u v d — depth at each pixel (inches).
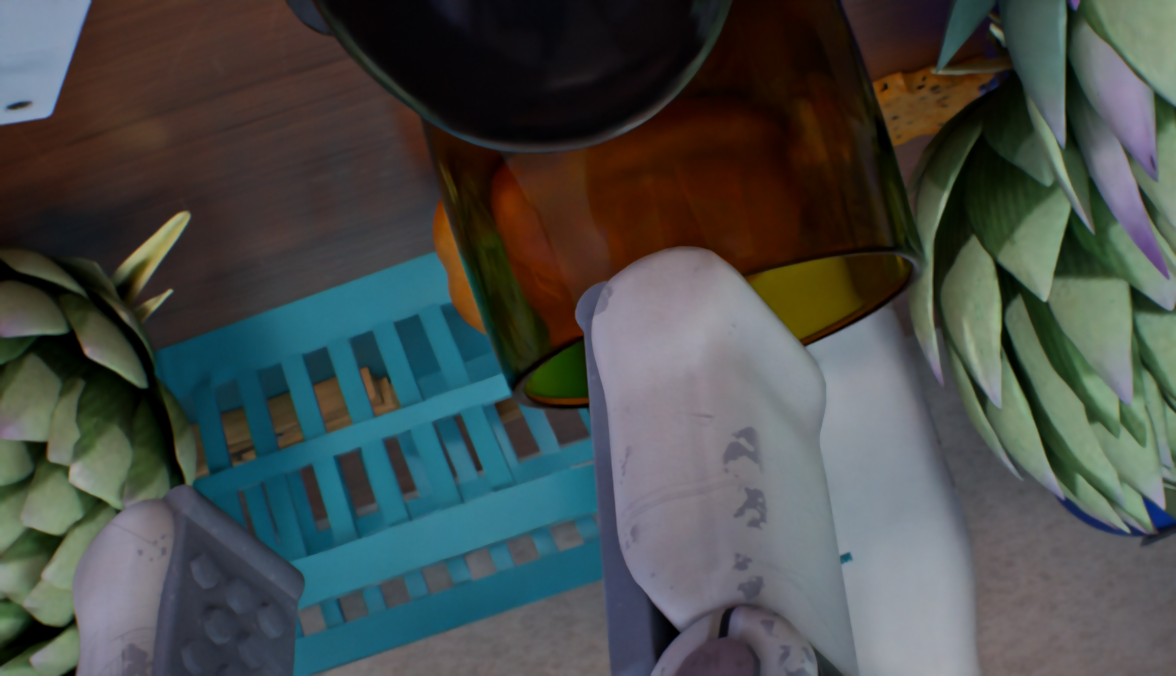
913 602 27.66
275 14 16.86
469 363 28.50
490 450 23.35
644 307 6.54
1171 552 37.46
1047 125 12.84
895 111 23.44
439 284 23.97
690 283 6.52
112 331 18.08
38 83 15.14
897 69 22.92
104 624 7.14
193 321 23.68
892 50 22.28
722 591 5.87
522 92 9.45
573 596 38.91
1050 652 37.67
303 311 24.13
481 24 9.26
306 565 23.31
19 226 19.35
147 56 16.82
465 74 9.43
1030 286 17.26
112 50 16.51
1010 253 17.34
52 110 15.67
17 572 17.10
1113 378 17.05
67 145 17.97
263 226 21.48
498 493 23.16
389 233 22.93
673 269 6.61
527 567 28.36
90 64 16.62
